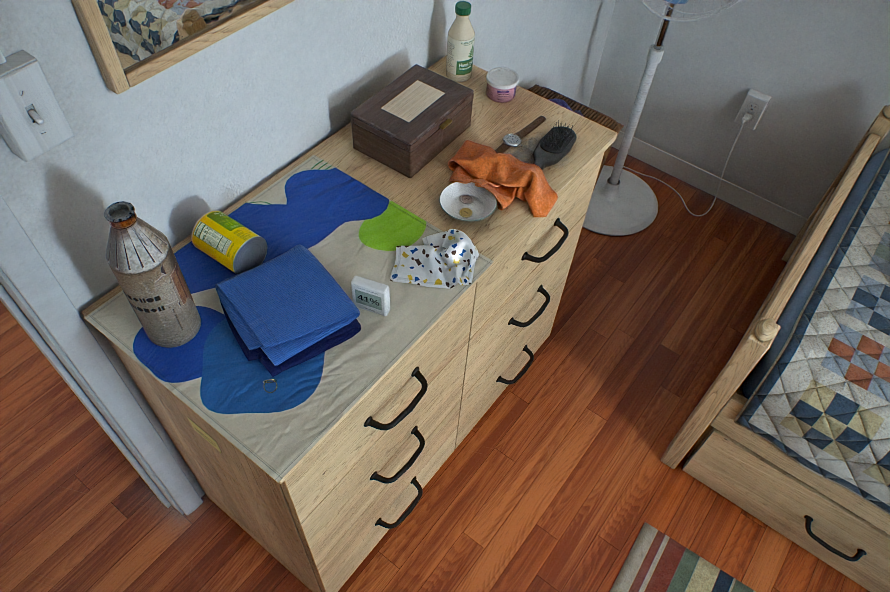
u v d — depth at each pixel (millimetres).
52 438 1842
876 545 1552
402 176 1323
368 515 1442
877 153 1919
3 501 1730
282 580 1642
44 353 1157
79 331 1109
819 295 1555
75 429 1861
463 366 1444
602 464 1867
